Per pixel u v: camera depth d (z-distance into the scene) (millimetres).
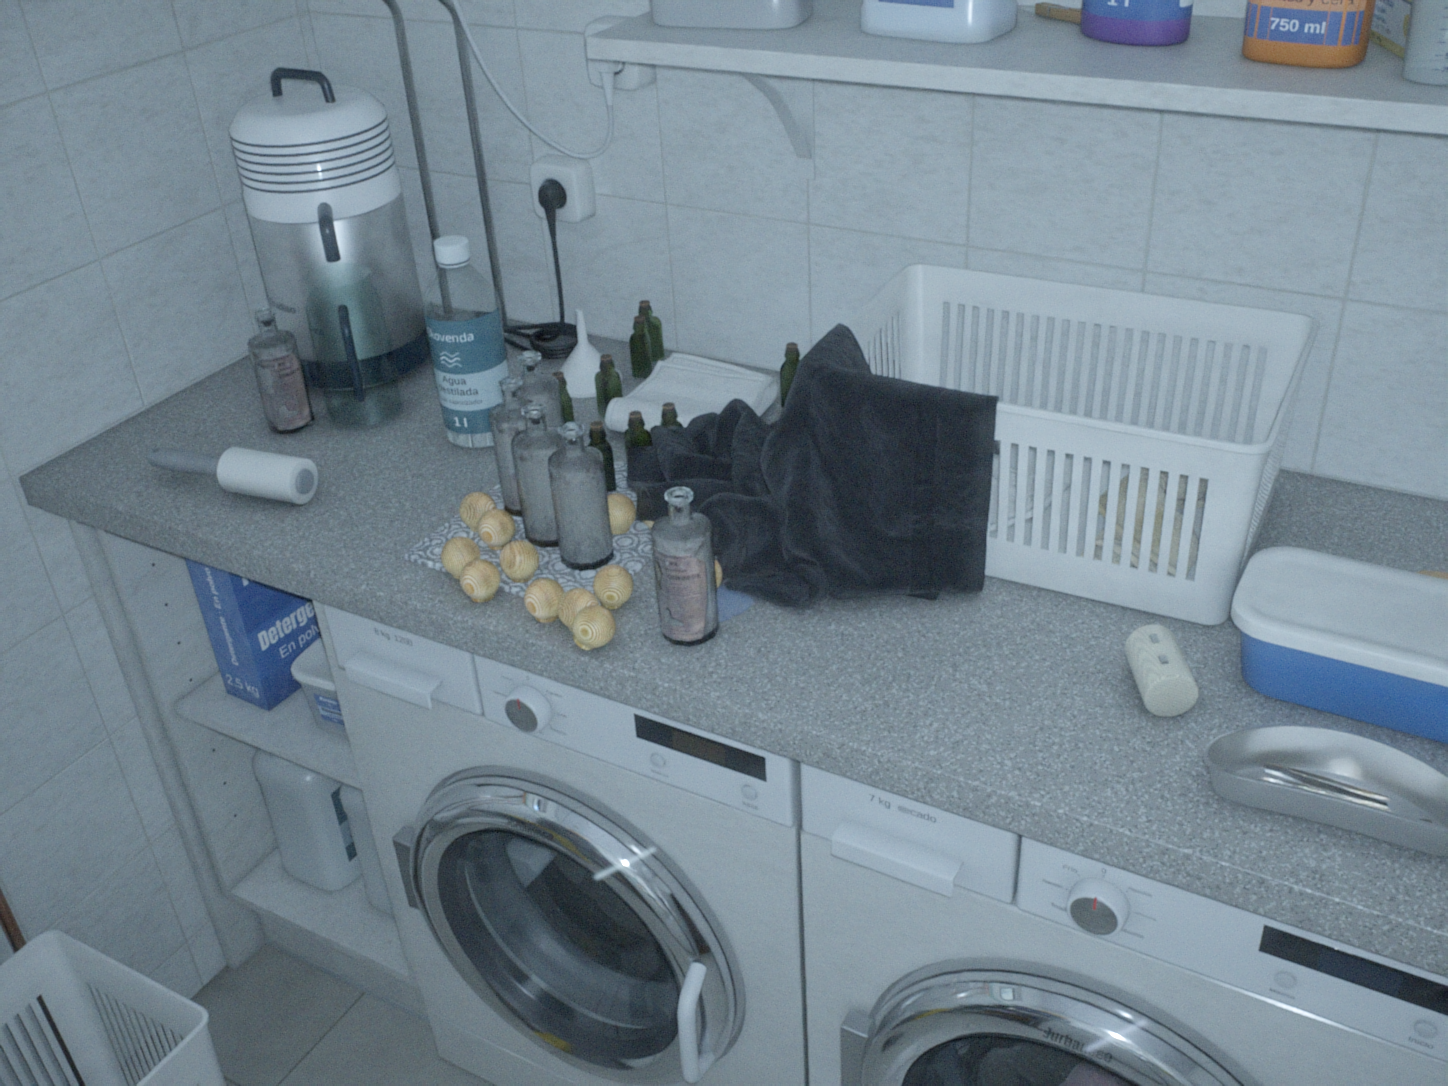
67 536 1769
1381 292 1396
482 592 1389
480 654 1395
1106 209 1494
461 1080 2000
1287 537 1423
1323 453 1507
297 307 1762
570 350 1879
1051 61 1237
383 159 1724
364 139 1686
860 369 1400
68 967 1802
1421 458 1457
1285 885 1038
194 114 1791
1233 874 1057
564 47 1736
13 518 1696
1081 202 1504
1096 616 1328
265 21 1855
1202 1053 1226
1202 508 1474
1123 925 1187
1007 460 1307
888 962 1398
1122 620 1320
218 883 2112
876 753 1184
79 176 1669
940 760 1170
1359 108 1095
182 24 1746
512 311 2001
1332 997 1131
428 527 1533
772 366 1818
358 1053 2049
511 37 1768
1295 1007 1157
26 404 1676
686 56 1370
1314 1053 1176
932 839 1273
